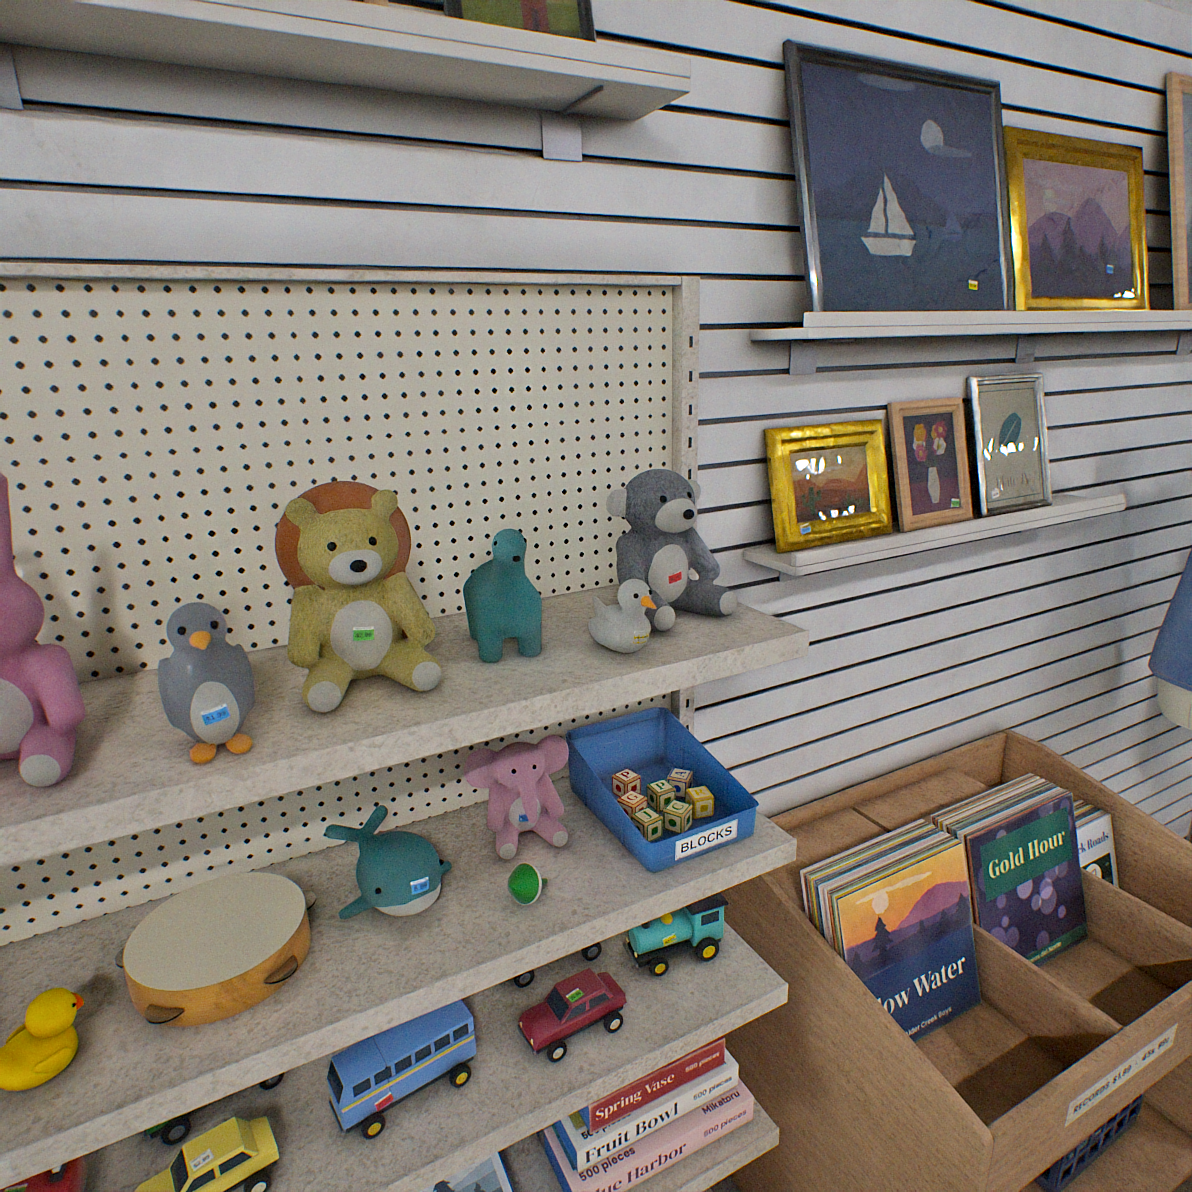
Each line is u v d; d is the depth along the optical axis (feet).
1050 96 4.852
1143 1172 5.300
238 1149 2.922
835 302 4.088
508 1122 3.218
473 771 3.582
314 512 2.687
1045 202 4.913
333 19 2.586
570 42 2.964
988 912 4.804
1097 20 4.876
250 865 3.520
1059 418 5.729
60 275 2.598
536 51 2.914
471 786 3.967
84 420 2.799
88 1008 2.791
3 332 2.629
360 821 3.723
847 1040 4.244
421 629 2.843
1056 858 5.108
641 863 3.465
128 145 2.776
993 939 4.660
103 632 3.001
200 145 2.875
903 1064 3.882
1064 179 4.989
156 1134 3.161
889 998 4.421
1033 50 4.688
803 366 4.463
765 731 5.102
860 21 4.069
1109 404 5.980
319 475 3.230
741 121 3.893
